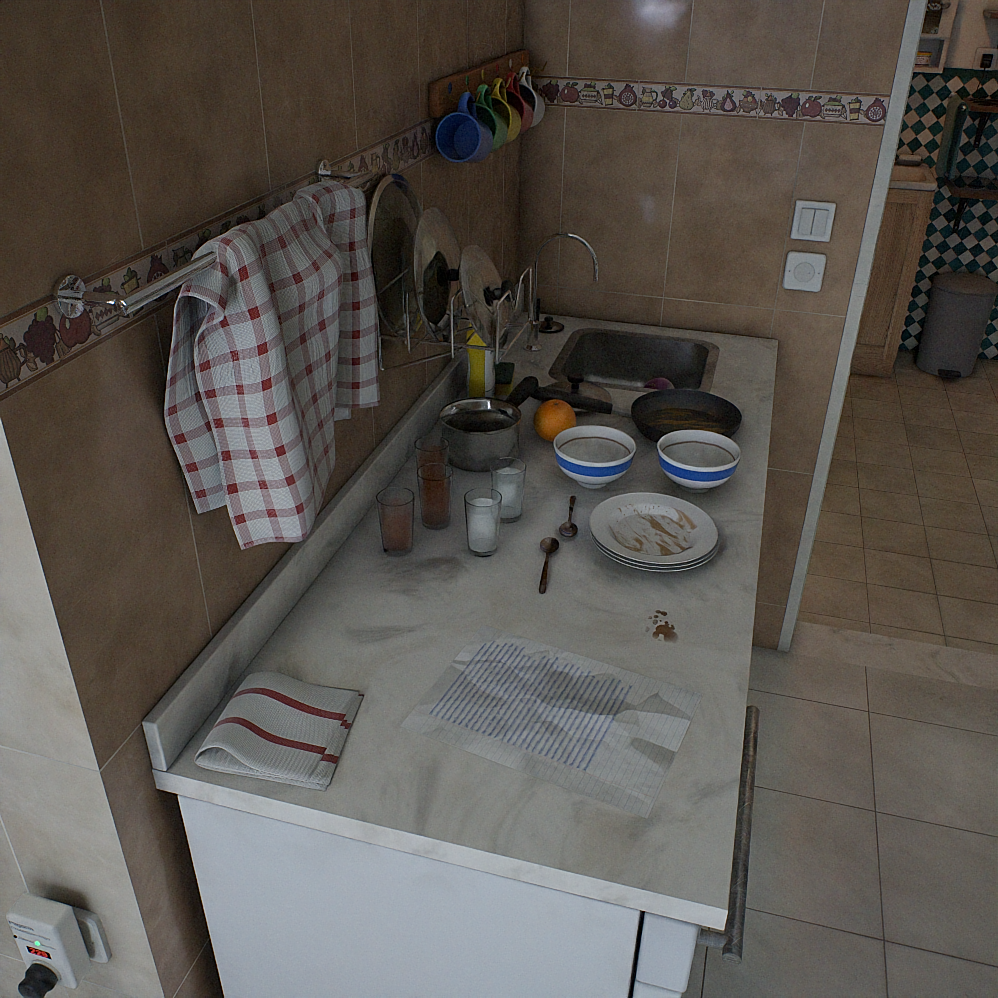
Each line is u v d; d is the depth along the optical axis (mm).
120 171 834
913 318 4422
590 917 953
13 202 721
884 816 2097
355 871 1023
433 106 1529
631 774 1034
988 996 1737
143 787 1020
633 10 1924
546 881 941
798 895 1921
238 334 929
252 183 1050
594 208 2140
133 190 855
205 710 1089
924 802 2132
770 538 2425
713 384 1940
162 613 1006
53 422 801
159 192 892
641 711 1118
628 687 1154
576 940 977
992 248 4185
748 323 2172
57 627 847
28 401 769
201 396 968
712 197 2059
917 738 2305
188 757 1046
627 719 1107
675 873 925
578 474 1521
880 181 1952
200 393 964
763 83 1924
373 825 972
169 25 868
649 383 2100
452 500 1529
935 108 3983
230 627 1132
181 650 1054
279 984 1182
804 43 1869
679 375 2176
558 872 929
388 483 1564
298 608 1280
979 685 2472
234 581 1147
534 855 941
